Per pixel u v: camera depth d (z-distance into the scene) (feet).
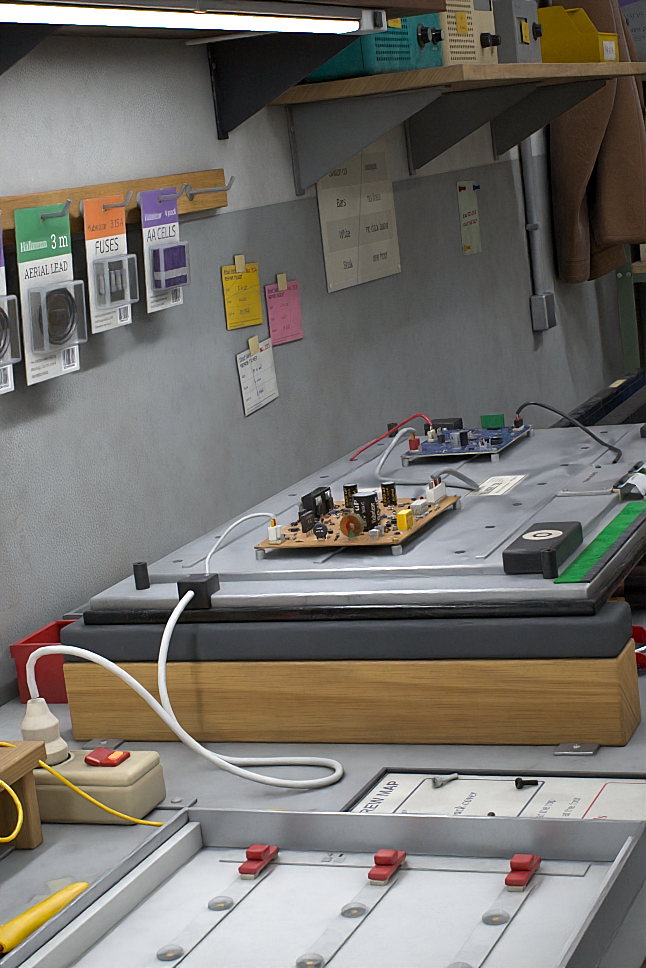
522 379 11.061
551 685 4.639
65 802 4.505
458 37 8.554
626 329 12.730
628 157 11.523
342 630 4.815
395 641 4.767
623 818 4.119
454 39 8.502
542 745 4.689
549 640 4.616
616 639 4.566
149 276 6.429
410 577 4.920
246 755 4.885
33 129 5.965
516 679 4.669
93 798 4.474
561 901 3.715
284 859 4.093
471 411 10.112
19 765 4.272
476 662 4.700
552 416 11.651
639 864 3.753
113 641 5.067
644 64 10.523
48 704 5.577
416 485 6.056
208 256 7.128
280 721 4.933
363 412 8.593
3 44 4.978
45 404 5.961
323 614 4.857
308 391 7.993
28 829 4.371
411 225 9.327
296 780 4.646
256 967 3.578
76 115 6.227
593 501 5.478
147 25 5.035
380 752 4.782
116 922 3.866
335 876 3.978
